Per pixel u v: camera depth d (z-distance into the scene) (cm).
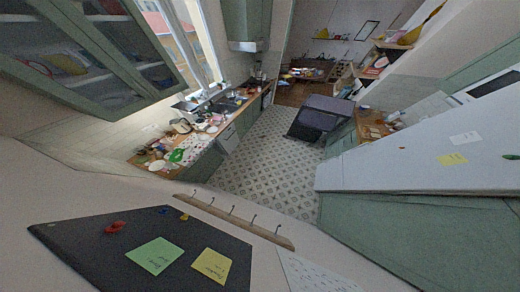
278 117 285.1
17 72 37.8
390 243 63.3
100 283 13.2
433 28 95.6
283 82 331.8
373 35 299.4
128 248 18.7
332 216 113.9
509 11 75.2
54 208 22.2
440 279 44.6
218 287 17.7
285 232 65.1
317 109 140.0
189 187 95.7
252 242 38.2
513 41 69.7
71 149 73.8
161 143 118.8
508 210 38.4
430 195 58.2
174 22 91.6
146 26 59.0
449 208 50.2
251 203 138.9
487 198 42.8
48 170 36.5
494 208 40.7
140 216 28.8
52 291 11.6
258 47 149.4
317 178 165.3
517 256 34.3
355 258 64.2
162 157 104.3
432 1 111.7
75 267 14.0
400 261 56.7
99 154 86.7
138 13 54.9
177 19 91.1
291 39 361.3
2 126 53.2
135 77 63.7
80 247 16.2
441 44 95.5
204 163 128.9
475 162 44.7
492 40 86.4
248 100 180.1
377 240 69.6
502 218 38.7
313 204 152.7
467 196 48.0
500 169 39.3
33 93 56.2
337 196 119.3
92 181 40.2
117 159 98.3
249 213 80.2
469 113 52.3
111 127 86.1
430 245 50.5
